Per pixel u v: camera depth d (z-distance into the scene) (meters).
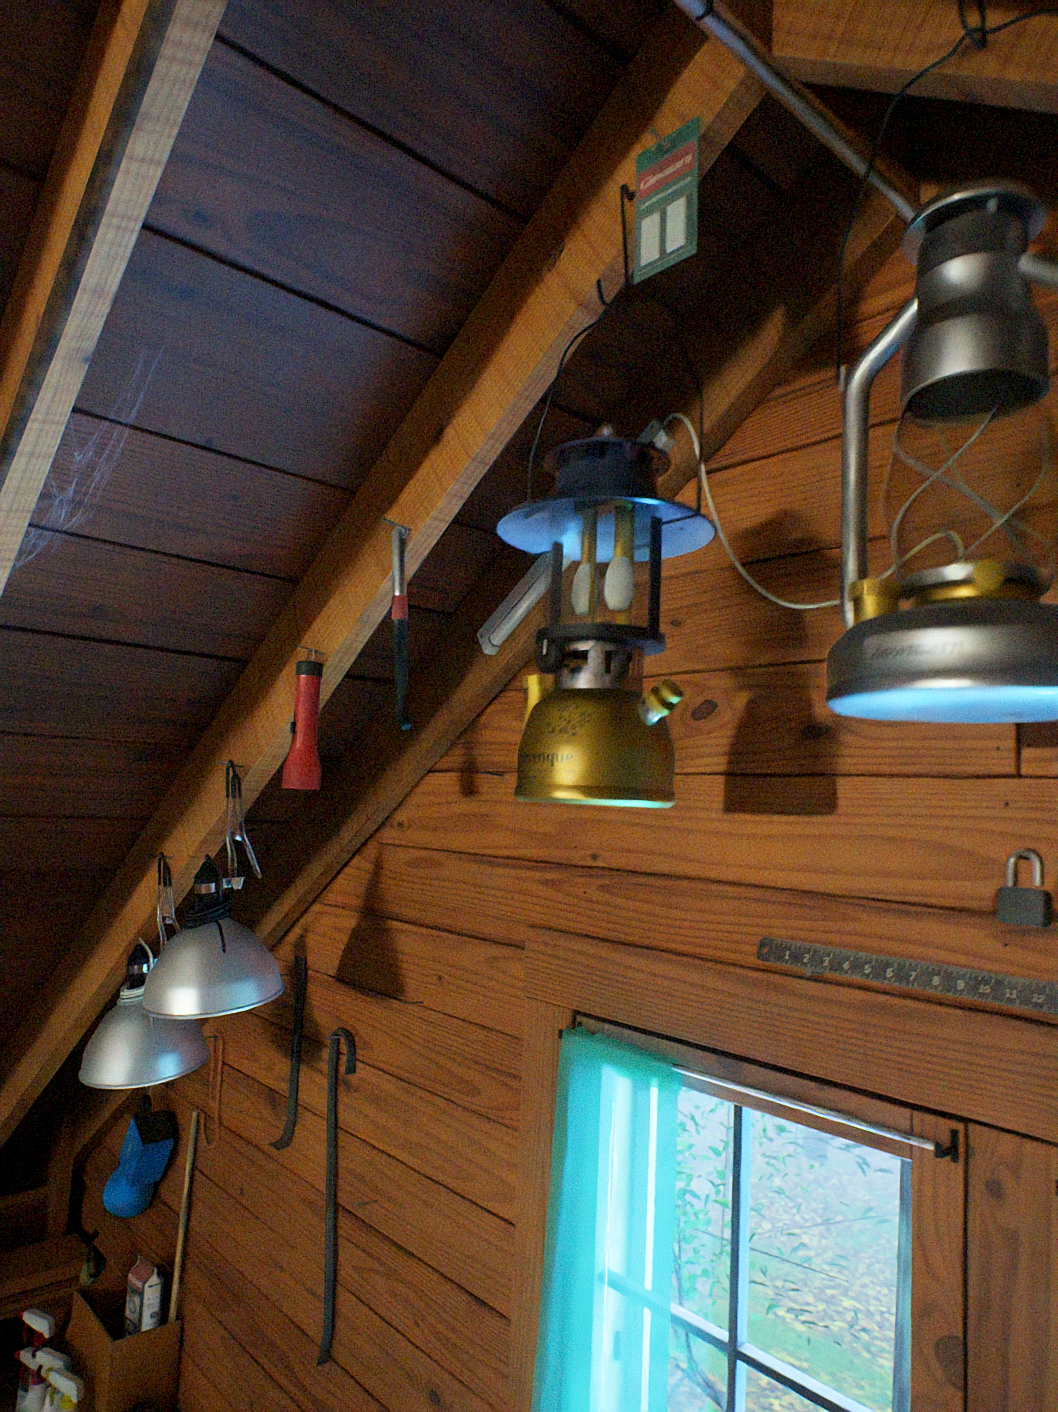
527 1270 1.349
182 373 1.071
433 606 1.566
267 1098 2.008
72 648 1.350
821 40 0.791
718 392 1.208
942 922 0.975
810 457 1.151
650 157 0.909
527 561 1.461
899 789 1.023
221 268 0.991
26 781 1.552
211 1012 1.349
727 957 1.169
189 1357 2.167
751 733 1.175
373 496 1.269
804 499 1.151
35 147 0.844
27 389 0.859
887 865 1.025
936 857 0.986
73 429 1.078
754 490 1.209
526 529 0.935
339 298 1.066
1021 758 0.934
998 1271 0.884
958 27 0.698
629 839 1.309
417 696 1.650
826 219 1.110
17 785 1.552
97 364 1.027
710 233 1.172
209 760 1.589
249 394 1.124
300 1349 1.813
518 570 1.476
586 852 1.369
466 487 1.145
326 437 1.214
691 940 1.213
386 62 0.889
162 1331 2.162
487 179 1.016
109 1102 2.571
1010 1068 0.893
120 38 0.717
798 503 1.157
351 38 0.863
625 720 0.818
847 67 0.778
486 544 1.489
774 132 1.093
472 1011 1.527
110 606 1.313
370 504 1.273
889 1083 0.980
